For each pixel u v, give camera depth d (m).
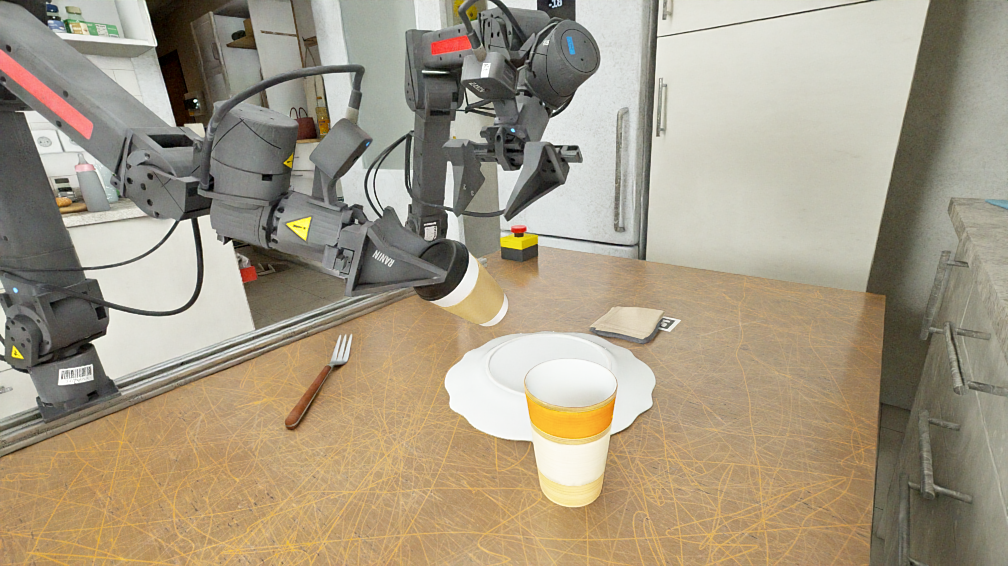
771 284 0.858
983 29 1.314
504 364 0.579
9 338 0.485
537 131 0.502
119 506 0.412
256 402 0.565
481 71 0.434
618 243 1.548
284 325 0.749
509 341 0.634
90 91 0.387
